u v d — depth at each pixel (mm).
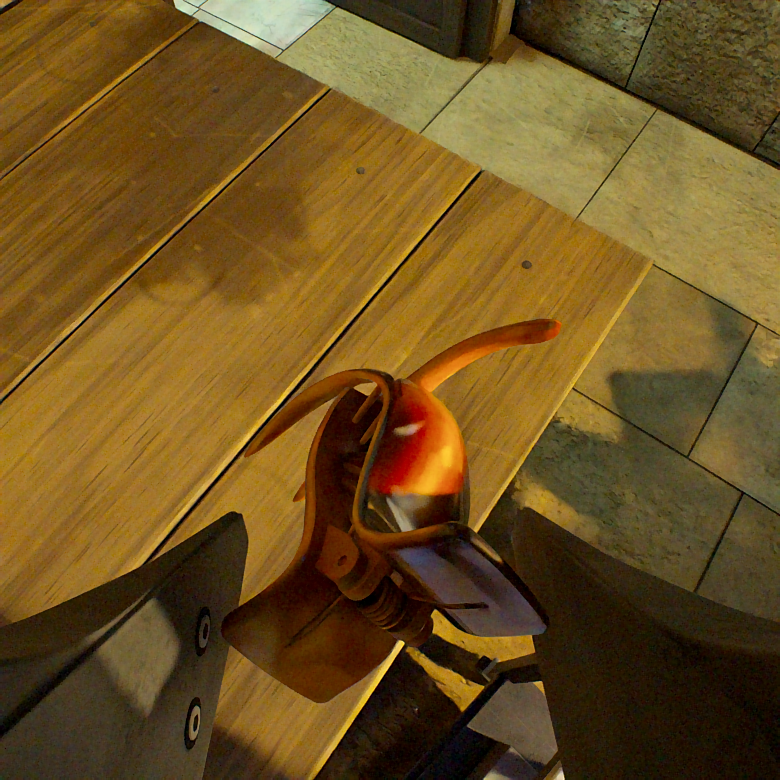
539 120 1789
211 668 121
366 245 548
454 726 986
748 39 1545
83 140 592
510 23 1884
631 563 1293
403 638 126
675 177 1714
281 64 637
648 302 1549
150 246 543
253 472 464
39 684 64
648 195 1685
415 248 555
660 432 1410
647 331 1515
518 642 1228
